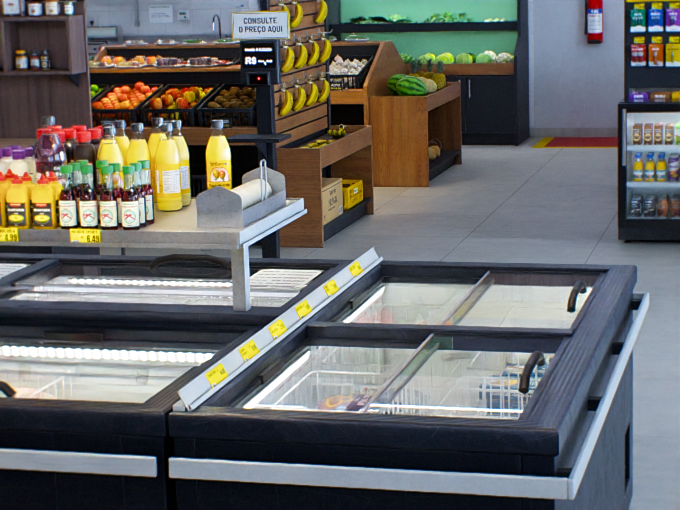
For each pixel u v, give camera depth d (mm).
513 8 16069
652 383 7069
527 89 16098
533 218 11427
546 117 16209
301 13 10807
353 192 11375
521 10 15653
